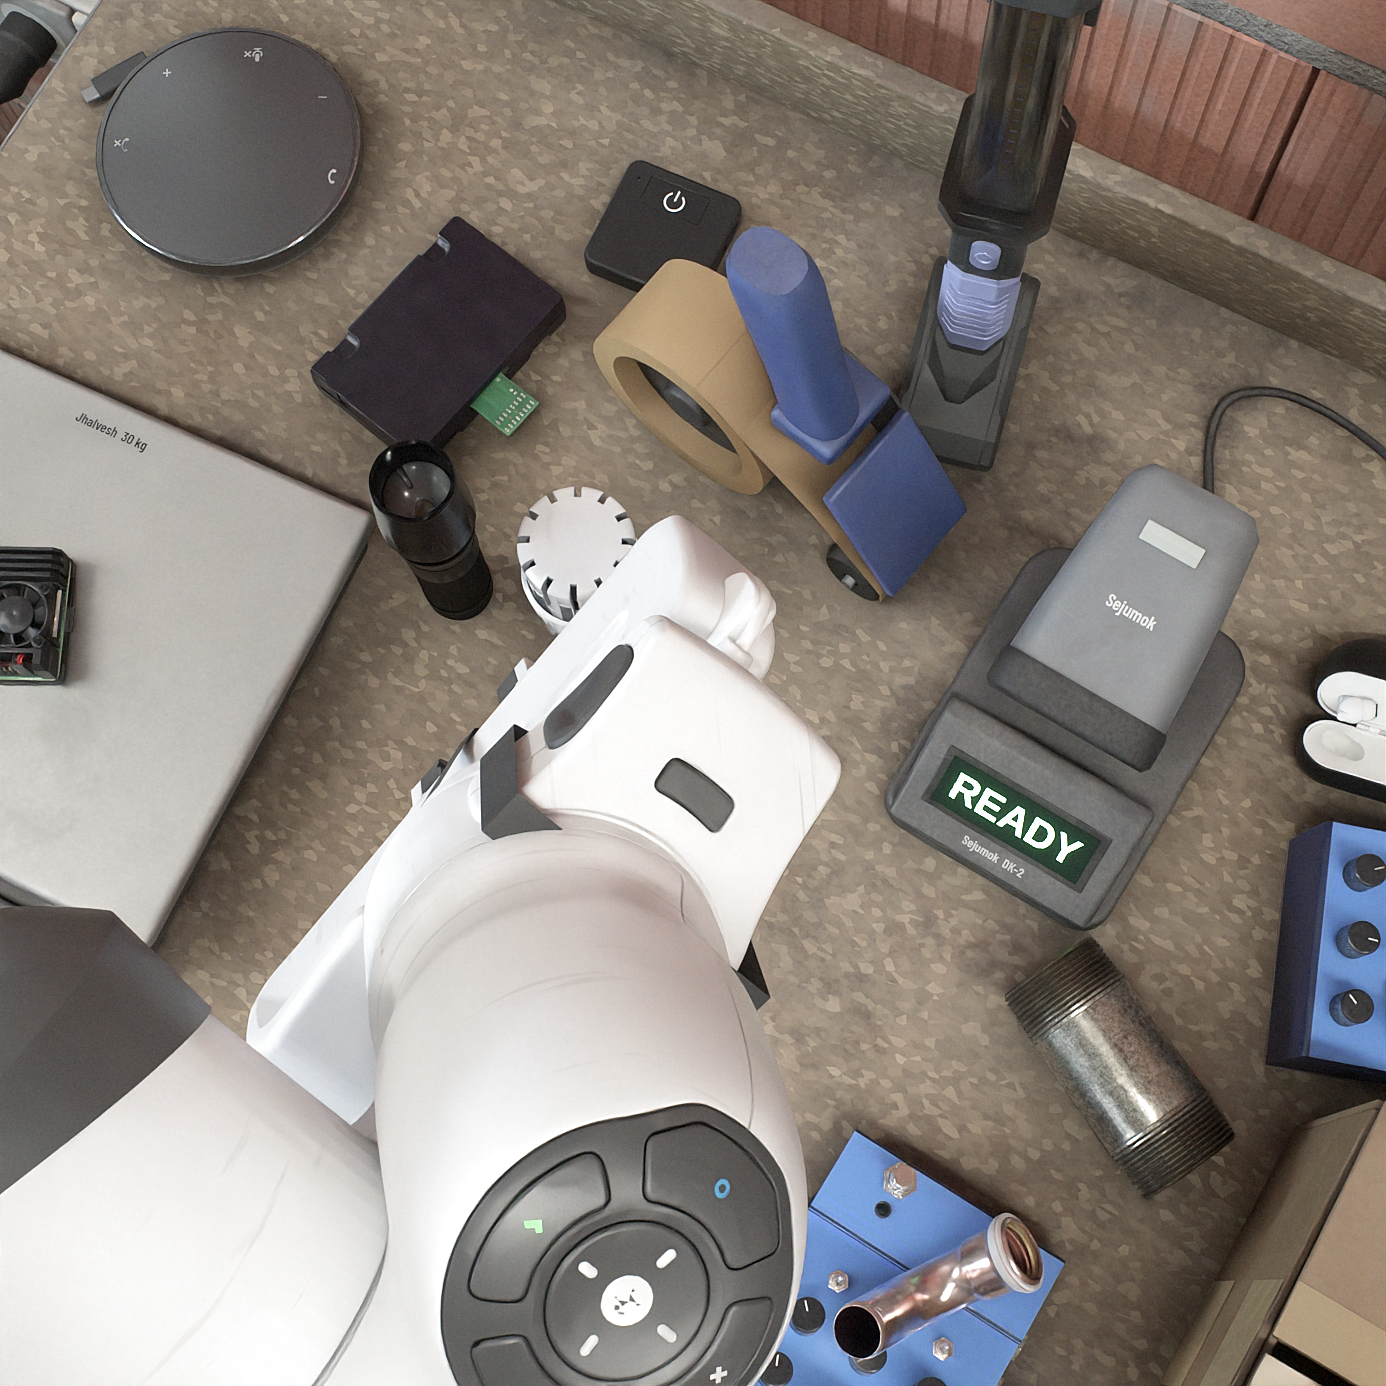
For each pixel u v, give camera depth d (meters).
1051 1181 0.915
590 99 1.057
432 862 0.507
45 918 0.440
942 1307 0.841
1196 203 0.966
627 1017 0.416
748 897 0.532
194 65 1.041
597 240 1.022
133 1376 0.417
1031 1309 0.863
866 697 0.973
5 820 0.925
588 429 1.011
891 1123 0.923
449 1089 0.414
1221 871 0.947
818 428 0.880
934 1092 0.926
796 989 0.939
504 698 0.676
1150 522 0.792
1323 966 0.888
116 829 0.922
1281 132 0.952
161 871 0.917
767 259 0.805
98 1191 0.411
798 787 0.534
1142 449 1.000
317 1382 0.431
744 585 0.577
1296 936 0.914
